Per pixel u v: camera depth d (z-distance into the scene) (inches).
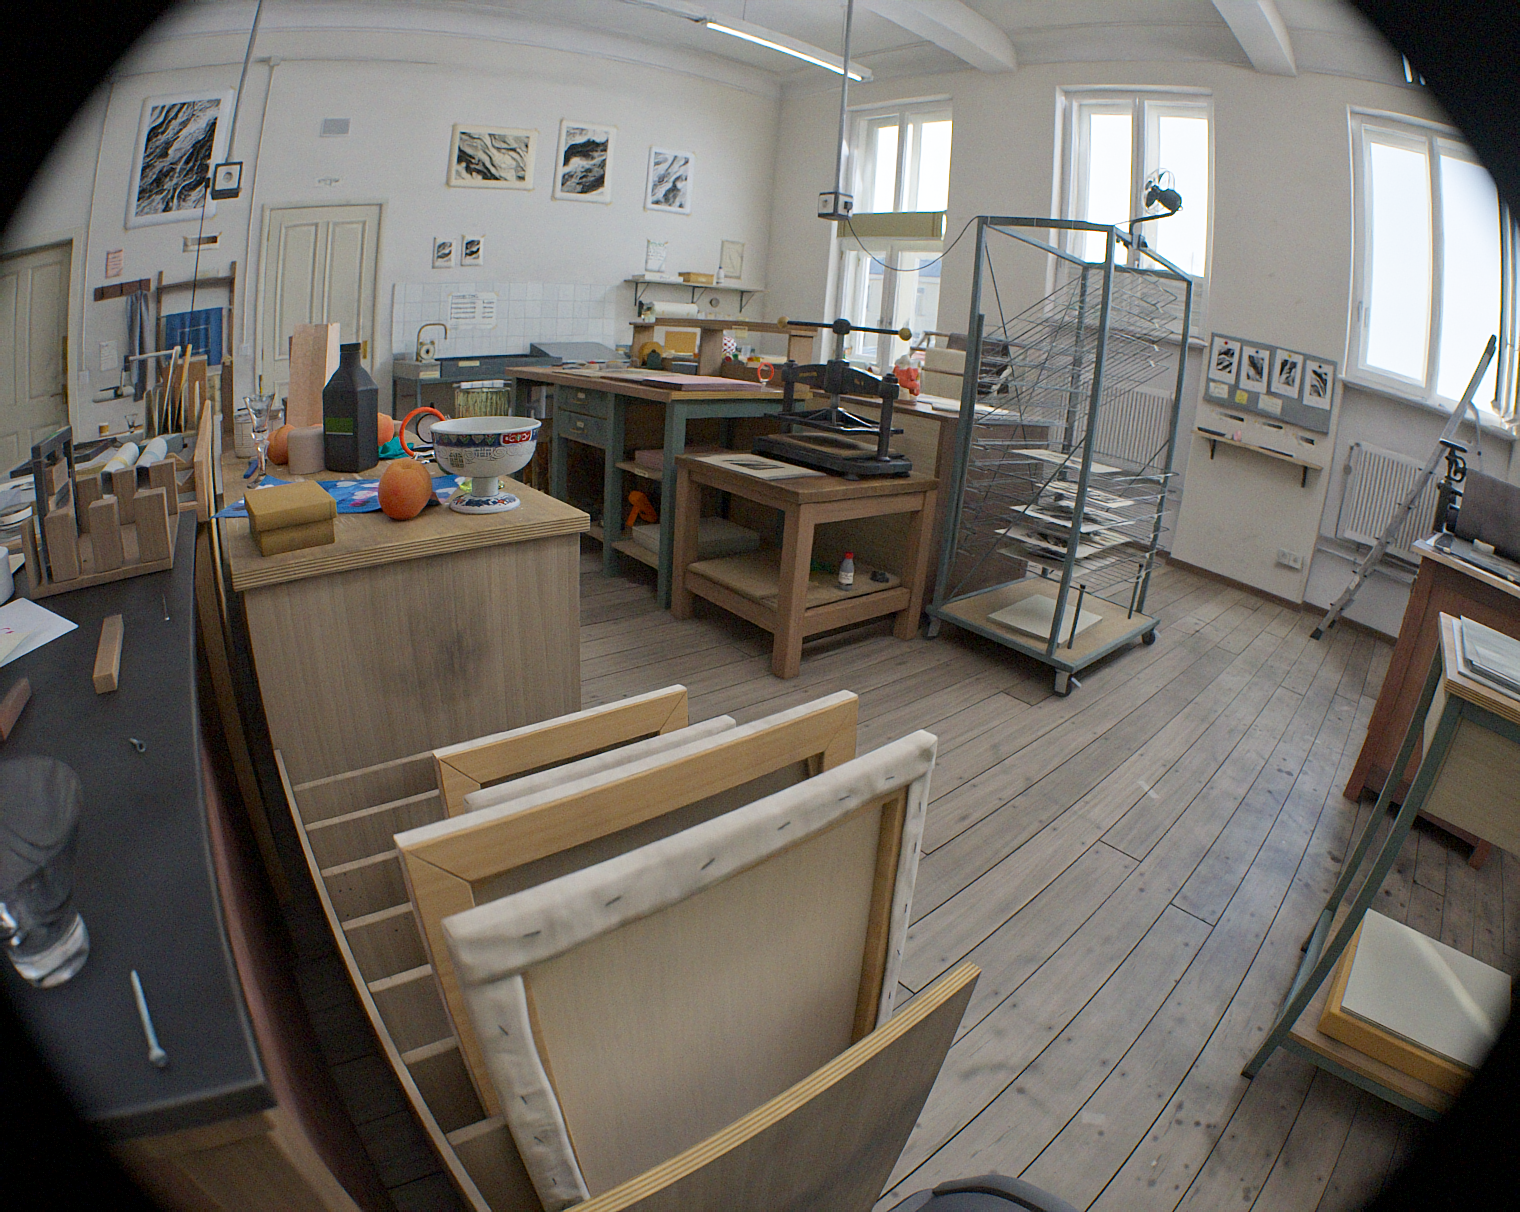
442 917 17.34
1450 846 65.53
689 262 257.68
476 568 36.94
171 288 146.38
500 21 173.18
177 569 27.86
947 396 214.22
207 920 10.76
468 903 17.79
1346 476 142.40
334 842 28.33
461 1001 18.17
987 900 64.20
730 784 23.03
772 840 19.60
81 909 9.63
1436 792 31.48
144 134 119.54
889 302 246.18
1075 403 117.34
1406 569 135.05
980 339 104.54
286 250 166.74
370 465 48.70
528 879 19.70
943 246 219.56
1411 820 32.11
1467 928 50.73
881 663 112.18
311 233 169.81
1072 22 150.47
